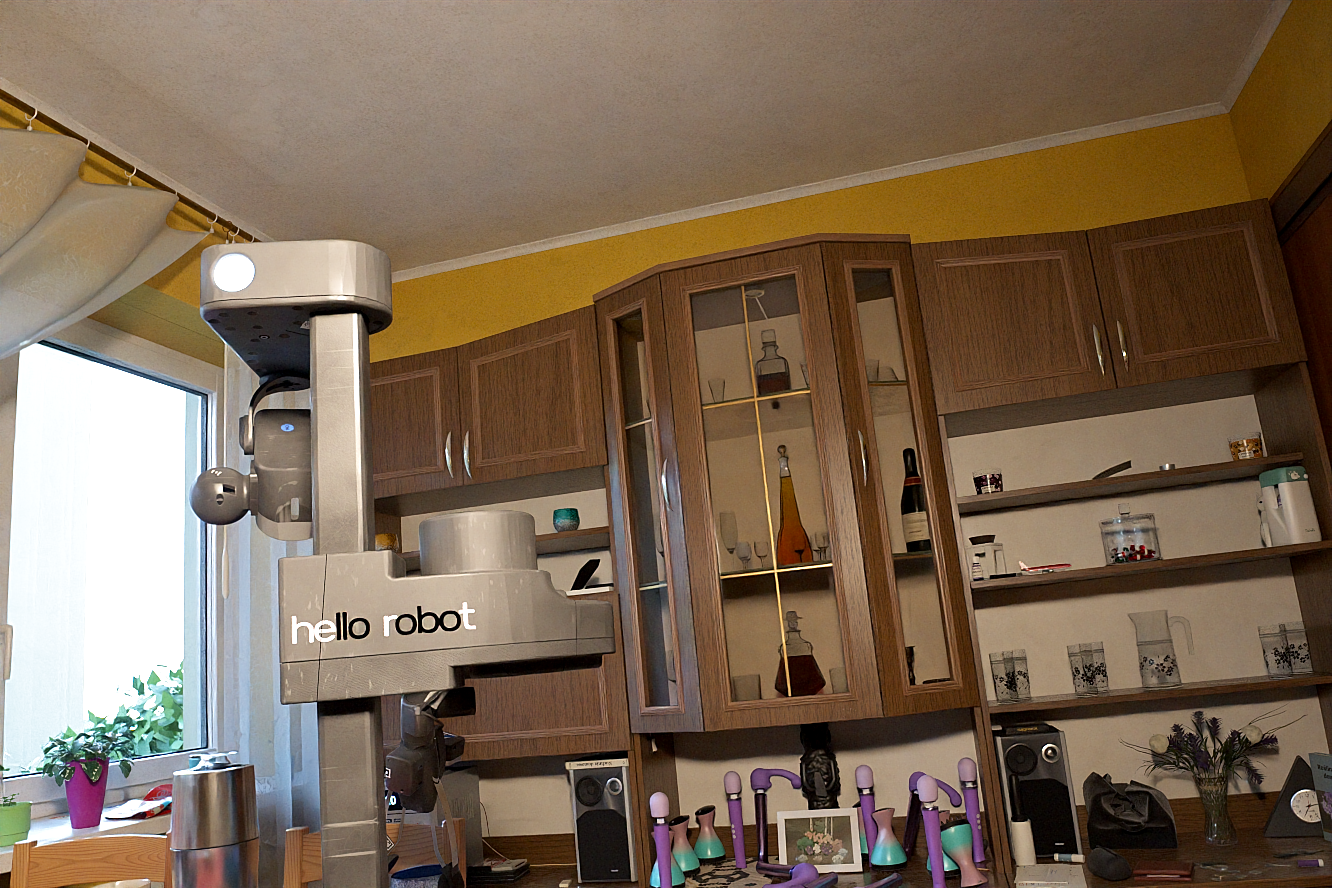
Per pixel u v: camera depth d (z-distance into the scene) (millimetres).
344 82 2249
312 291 670
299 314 686
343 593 628
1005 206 2831
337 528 653
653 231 3126
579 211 3026
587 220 3093
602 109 2472
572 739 2523
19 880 1702
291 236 2997
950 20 2230
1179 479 2424
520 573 660
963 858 2131
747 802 2718
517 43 2172
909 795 2606
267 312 676
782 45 2272
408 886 1307
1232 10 2269
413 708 1254
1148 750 2467
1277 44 2318
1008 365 2391
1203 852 2183
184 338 2873
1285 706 2398
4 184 1864
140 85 2172
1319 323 2182
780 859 2426
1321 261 2123
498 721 2587
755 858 2636
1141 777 2460
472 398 2774
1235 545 2496
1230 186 2668
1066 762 2325
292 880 1614
